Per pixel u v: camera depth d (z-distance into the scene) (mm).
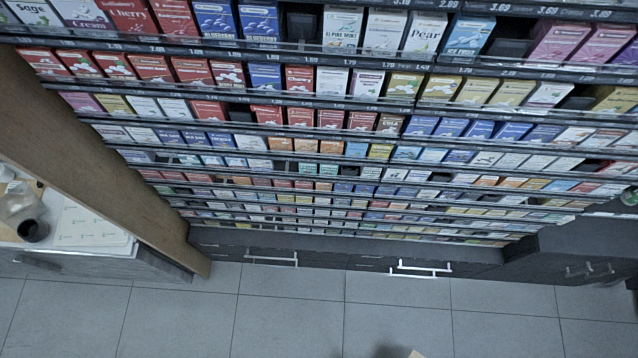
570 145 891
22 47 708
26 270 2026
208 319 2187
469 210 1351
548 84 700
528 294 2272
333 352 2137
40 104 822
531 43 608
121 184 1183
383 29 602
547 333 2195
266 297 2237
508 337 2183
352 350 2142
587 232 1526
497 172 1027
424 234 1652
